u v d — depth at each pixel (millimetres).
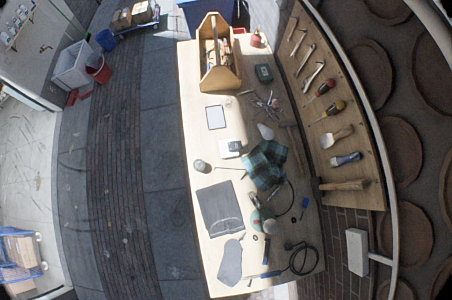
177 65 1906
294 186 778
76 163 1619
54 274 1250
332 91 520
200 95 900
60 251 1349
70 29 1768
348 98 450
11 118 1830
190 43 999
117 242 1421
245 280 672
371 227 406
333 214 628
